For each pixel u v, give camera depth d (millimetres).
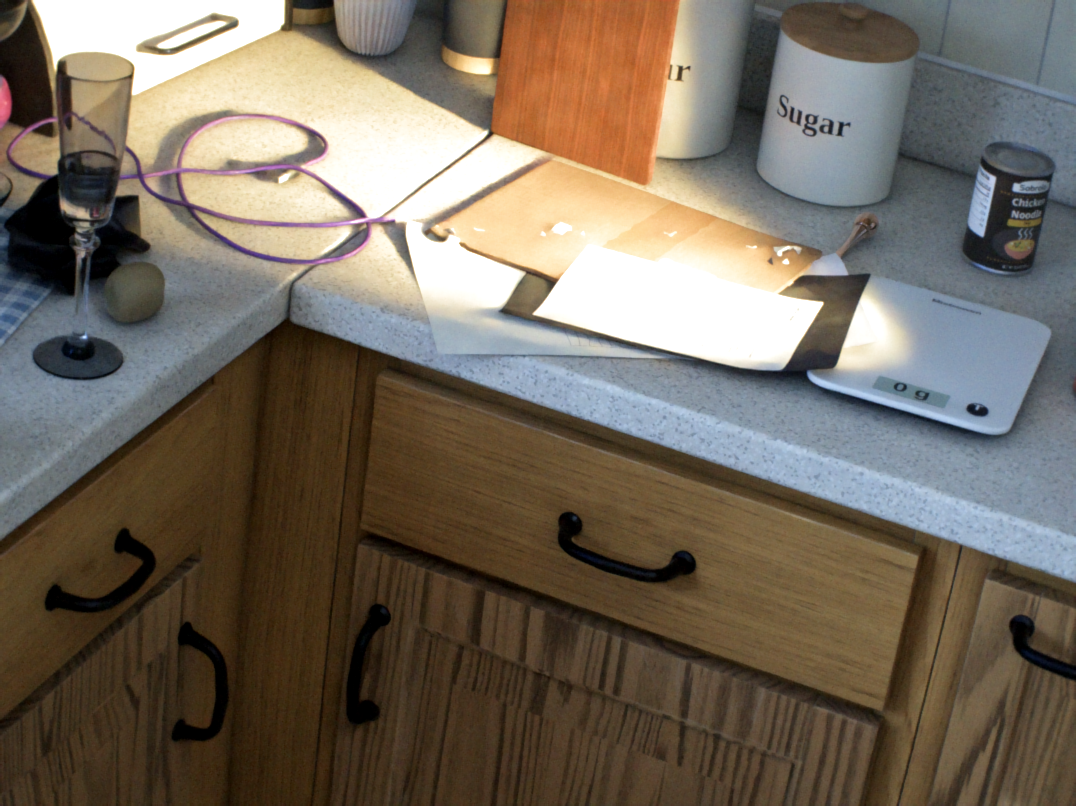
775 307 2277
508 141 2527
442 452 2239
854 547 2113
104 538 2074
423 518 2273
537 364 2151
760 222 2441
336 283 2225
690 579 2188
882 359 2193
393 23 2646
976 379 2184
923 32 2575
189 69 2585
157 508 2147
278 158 2428
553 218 2378
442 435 2232
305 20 2720
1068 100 2538
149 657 2218
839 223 2462
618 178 2485
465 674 2325
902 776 2203
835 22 2479
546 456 2198
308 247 2277
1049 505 2054
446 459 2240
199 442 2184
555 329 2199
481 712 2331
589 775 2310
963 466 2091
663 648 2234
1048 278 2420
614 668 2254
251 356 2275
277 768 2479
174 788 2347
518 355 2157
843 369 2168
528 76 2495
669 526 2176
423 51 2699
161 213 2299
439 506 2262
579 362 2159
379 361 2254
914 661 2156
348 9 2639
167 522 2173
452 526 2264
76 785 2159
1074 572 2025
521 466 2212
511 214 2376
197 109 2503
